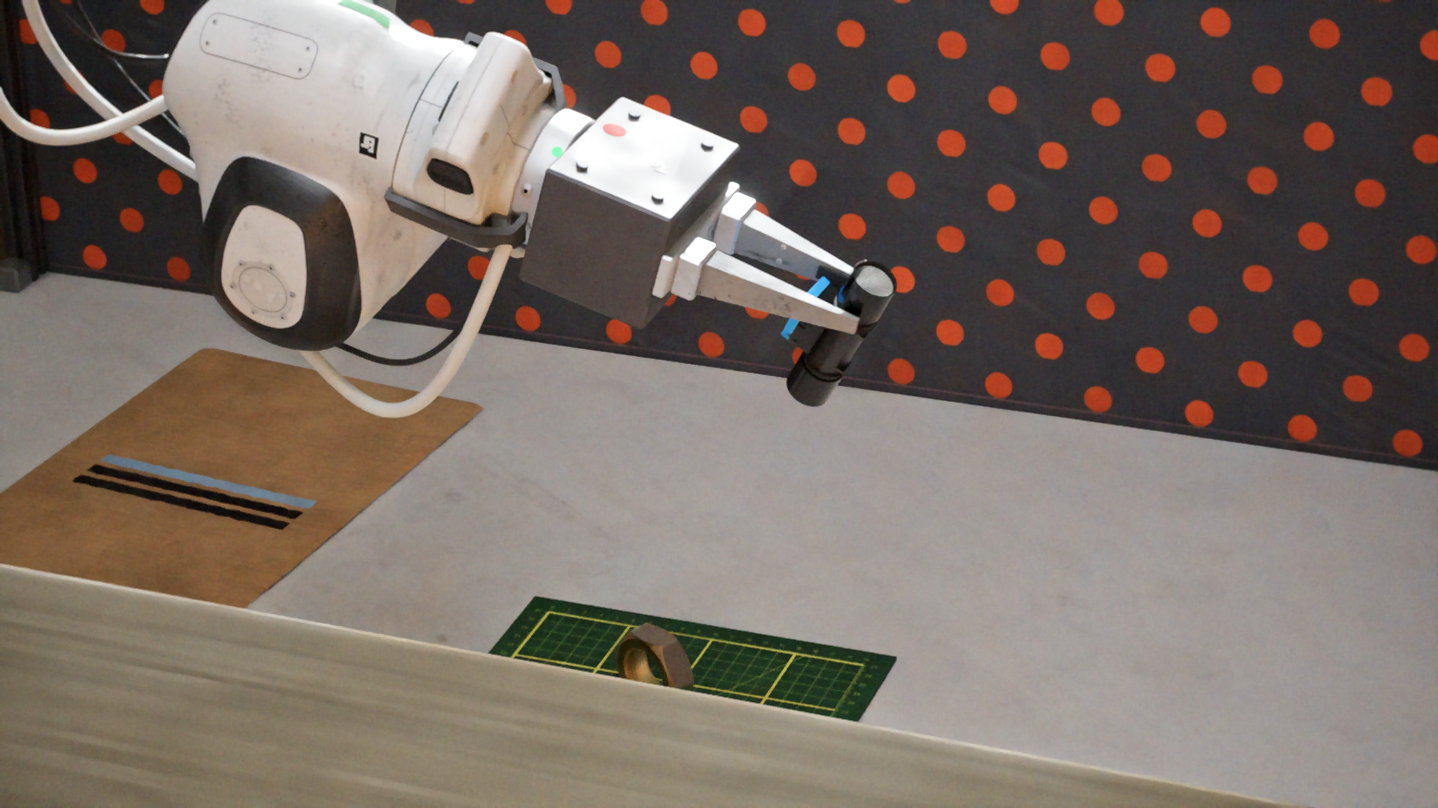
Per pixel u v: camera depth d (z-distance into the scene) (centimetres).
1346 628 208.0
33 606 24.4
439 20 235.5
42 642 24.0
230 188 174.5
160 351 243.6
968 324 231.6
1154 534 218.3
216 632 24.0
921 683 203.7
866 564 215.8
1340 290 221.6
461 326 175.8
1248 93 218.1
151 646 23.9
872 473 225.9
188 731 23.0
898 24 224.2
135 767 22.6
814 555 216.9
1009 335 230.9
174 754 22.7
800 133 229.9
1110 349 228.8
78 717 23.1
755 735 22.8
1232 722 199.4
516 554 217.8
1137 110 221.1
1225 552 216.1
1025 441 229.3
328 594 214.0
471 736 22.8
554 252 169.4
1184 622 209.0
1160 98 220.3
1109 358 229.1
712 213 172.0
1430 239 218.1
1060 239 226.7
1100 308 227.8
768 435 230.8
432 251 183.7
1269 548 216.4
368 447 230.3
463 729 22.9
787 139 230.4
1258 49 216.7
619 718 23.0
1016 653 206.3
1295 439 227.1
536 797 22.2
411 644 23.8
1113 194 224.1
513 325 243.7
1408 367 222.3
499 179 170.5
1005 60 222.7
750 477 225.8
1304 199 219.9
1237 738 197.9
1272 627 208.3
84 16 183.6
